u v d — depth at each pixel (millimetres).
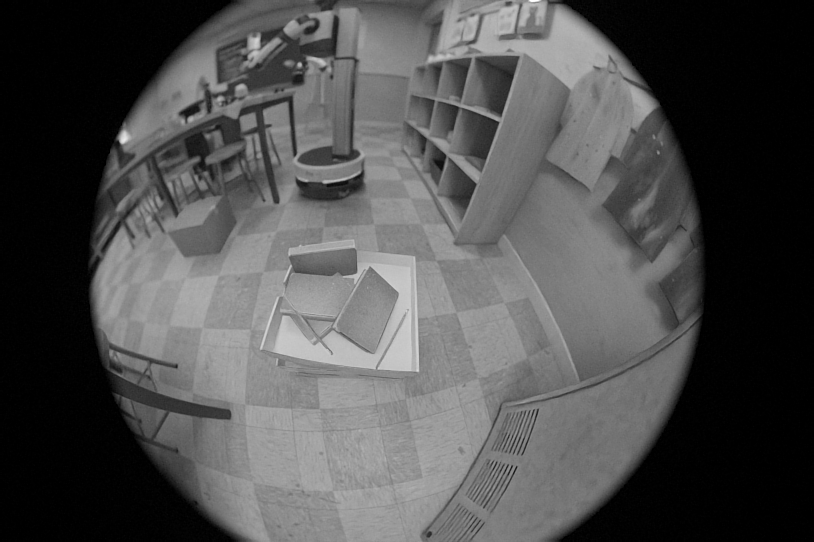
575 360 607
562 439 222
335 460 418
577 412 238
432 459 454
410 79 2305
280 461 367
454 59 726
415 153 1743
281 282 805
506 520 139
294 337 452
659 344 103
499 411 570
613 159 354
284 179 1407
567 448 190
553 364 700
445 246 1102
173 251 771
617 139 281
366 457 442
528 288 944
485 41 718
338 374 548
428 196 1446
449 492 368
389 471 418
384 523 276
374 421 527
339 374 546
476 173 887
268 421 448
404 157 1970
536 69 362
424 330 767
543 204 795
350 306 439
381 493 360
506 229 1109
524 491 185
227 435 355
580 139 460
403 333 509
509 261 1093
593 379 249
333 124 950
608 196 400
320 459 410
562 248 715
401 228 1147
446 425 537
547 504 108
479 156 1078
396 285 603
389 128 2993
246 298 719
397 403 577
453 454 467
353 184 1222
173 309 563
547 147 658
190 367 450
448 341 748
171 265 706
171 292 610
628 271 377
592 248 548
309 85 2132
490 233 1103
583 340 581
